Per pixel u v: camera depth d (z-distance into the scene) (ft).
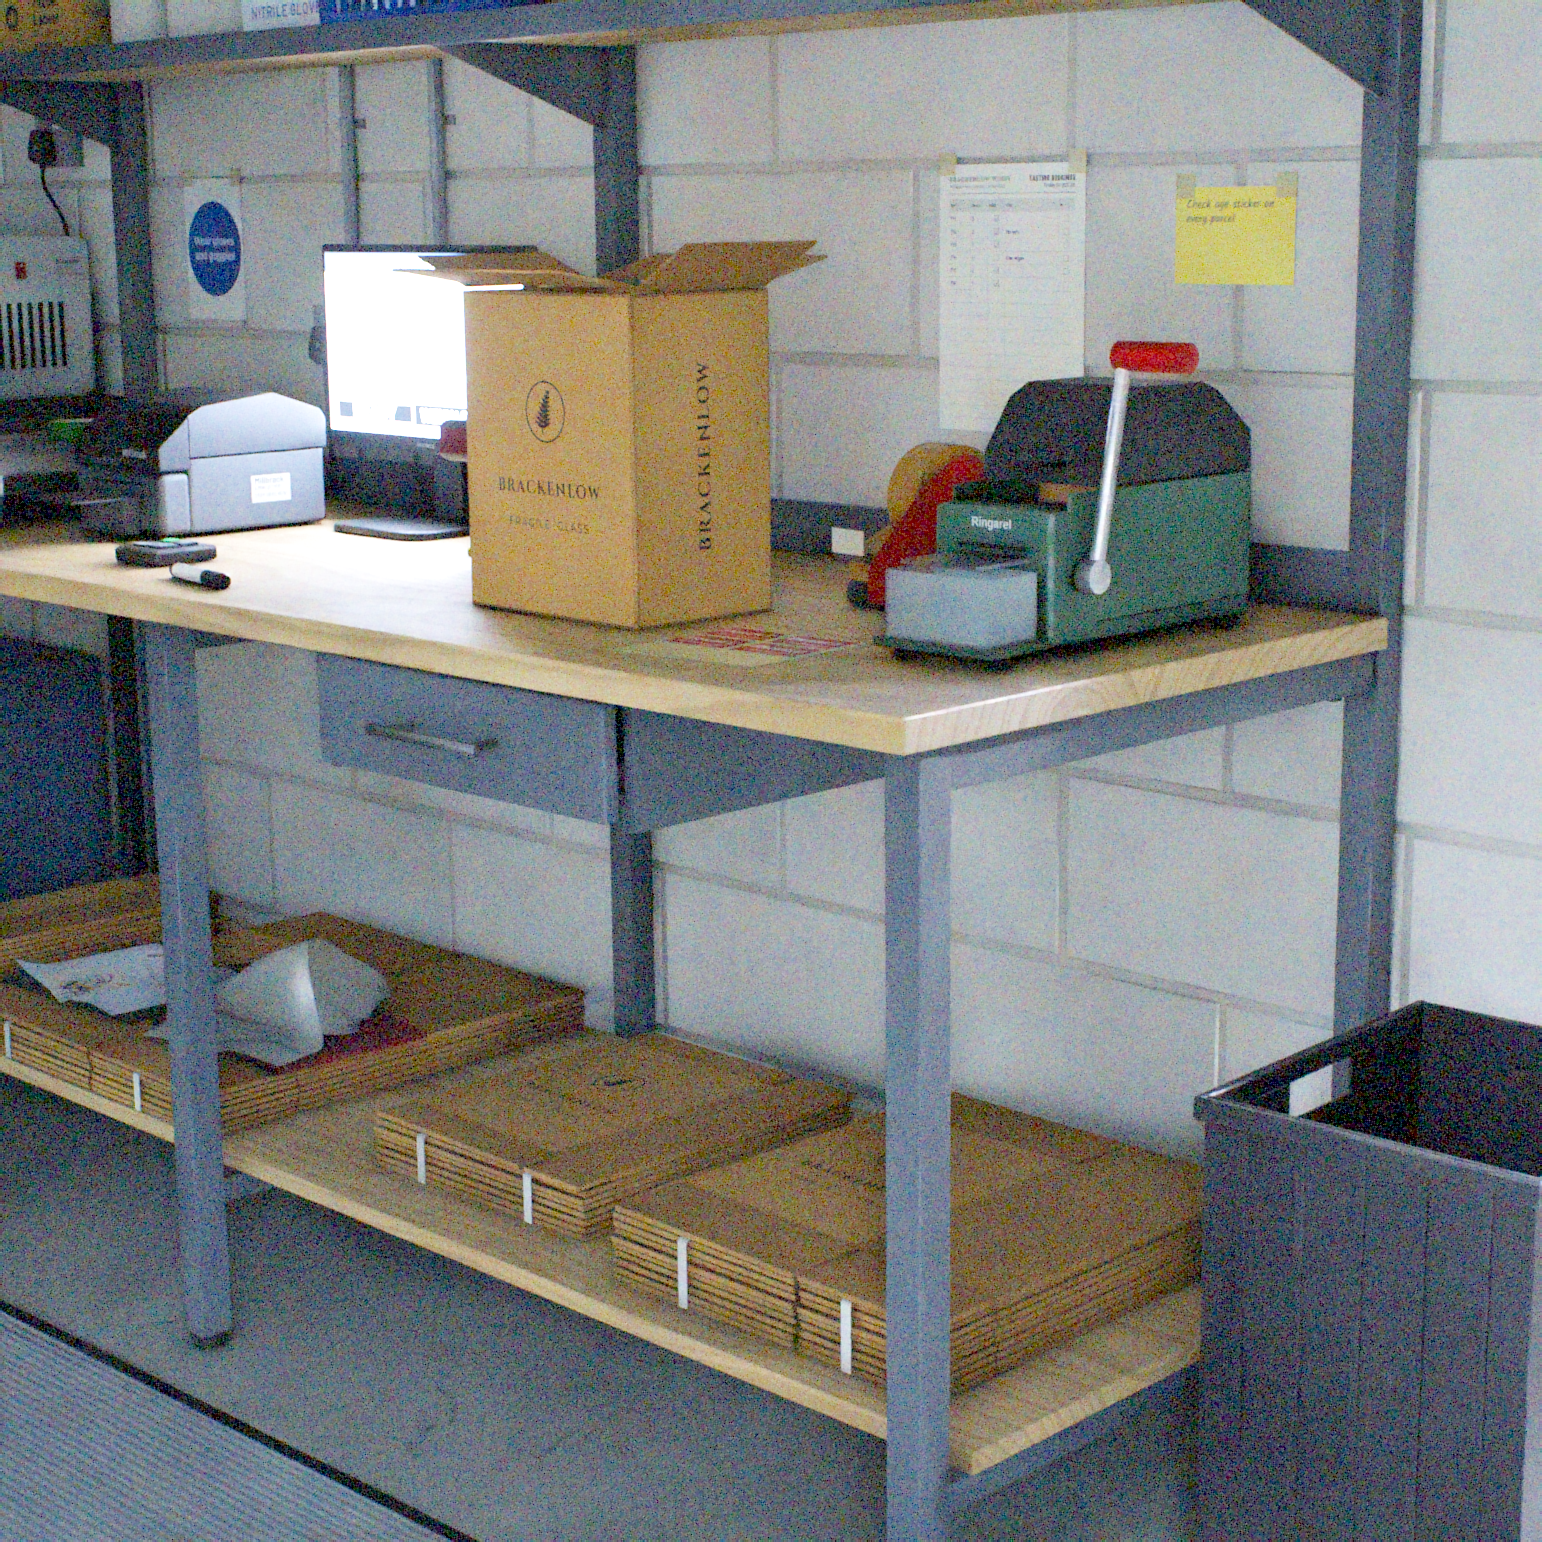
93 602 9.942
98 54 11.762
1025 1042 10.409
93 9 12.428
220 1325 10.420
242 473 11.366
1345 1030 9.150
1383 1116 8.751
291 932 12.912
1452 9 8.483
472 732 8.533
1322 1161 7.719
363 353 11.602
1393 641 8.886
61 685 14.218
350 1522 8.970
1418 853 9.038
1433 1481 7.632
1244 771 9.489
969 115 9.914
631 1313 8.880
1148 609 8.293
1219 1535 8.184
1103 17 9.427
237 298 13.329
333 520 11.850
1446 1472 7.598
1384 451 8.704
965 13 9.277
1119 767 9.883
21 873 14.199
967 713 7.339
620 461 8.598
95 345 14.321
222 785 14.099
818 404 10.672
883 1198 9.148
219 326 13.490
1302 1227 7.793
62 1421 9.743
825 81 10.386
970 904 10.504
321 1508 9.069
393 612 9.130
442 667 8.527
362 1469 9.396
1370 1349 7.707
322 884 13.591
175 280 13.701
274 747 13.712
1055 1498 9.130
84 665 14.299
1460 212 8.572
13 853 14.150
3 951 12.644
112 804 14.907
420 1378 10.122
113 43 11.669
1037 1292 8.475
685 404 8.667
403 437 11.484
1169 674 7.972
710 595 8.857
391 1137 10.210
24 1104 13.283
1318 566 8.950
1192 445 8.340
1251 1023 9.633
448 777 8.656
